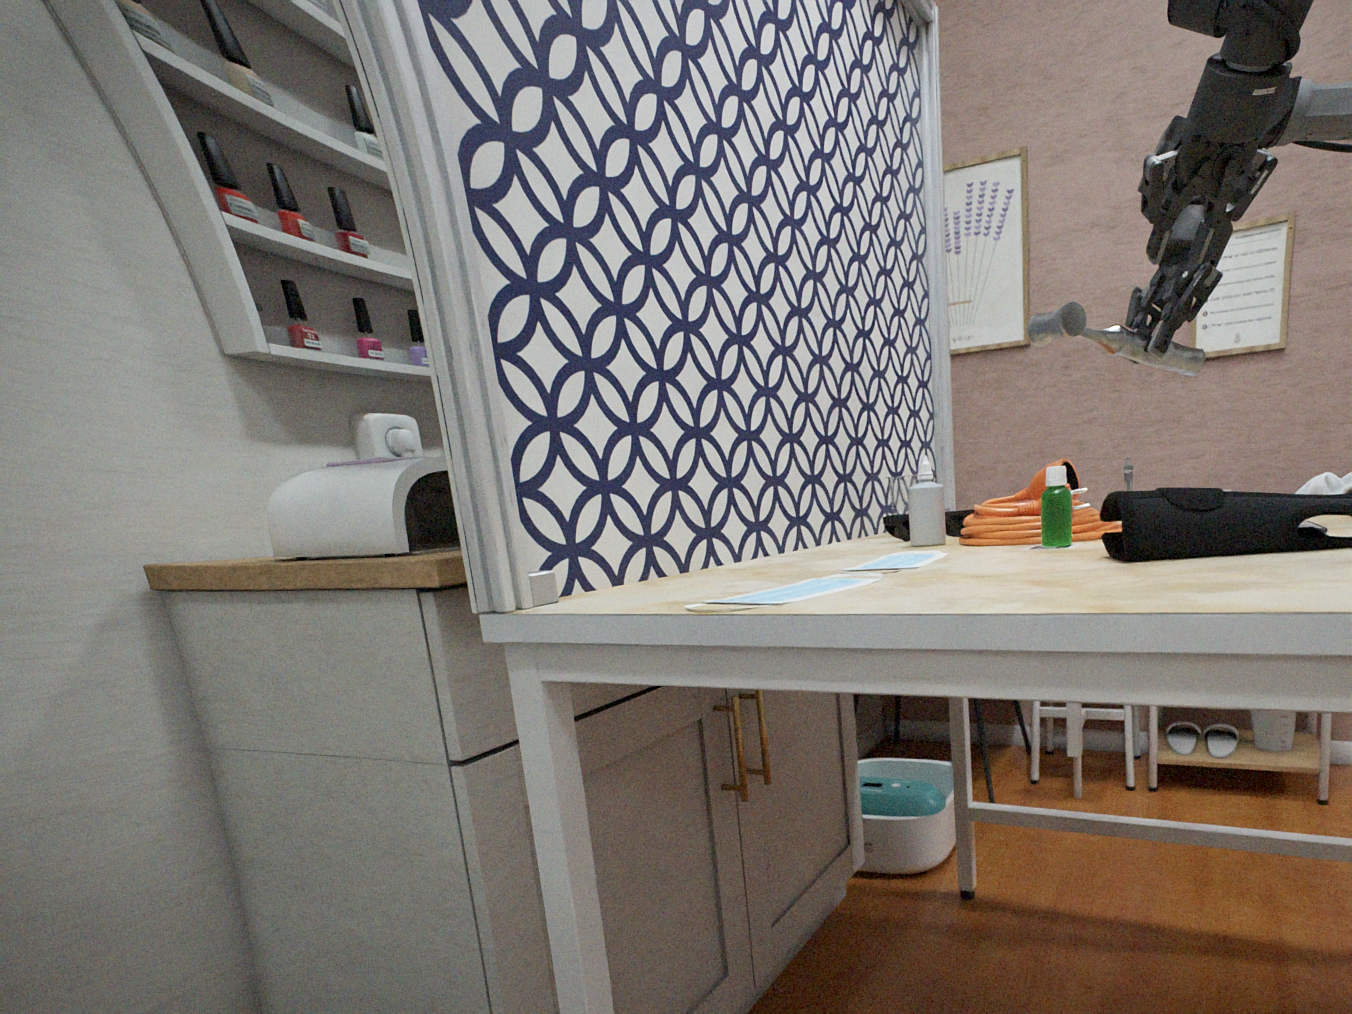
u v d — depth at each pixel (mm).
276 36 1124
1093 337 1008
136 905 977
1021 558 829
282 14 1115
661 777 1184
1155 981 1521
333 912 989
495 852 904
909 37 1489
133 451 965
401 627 849
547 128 734
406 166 605
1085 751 2775
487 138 679
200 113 1046
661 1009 1199
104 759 947
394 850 927
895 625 532
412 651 850
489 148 680
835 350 1251
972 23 2469
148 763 975
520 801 935
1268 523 705
